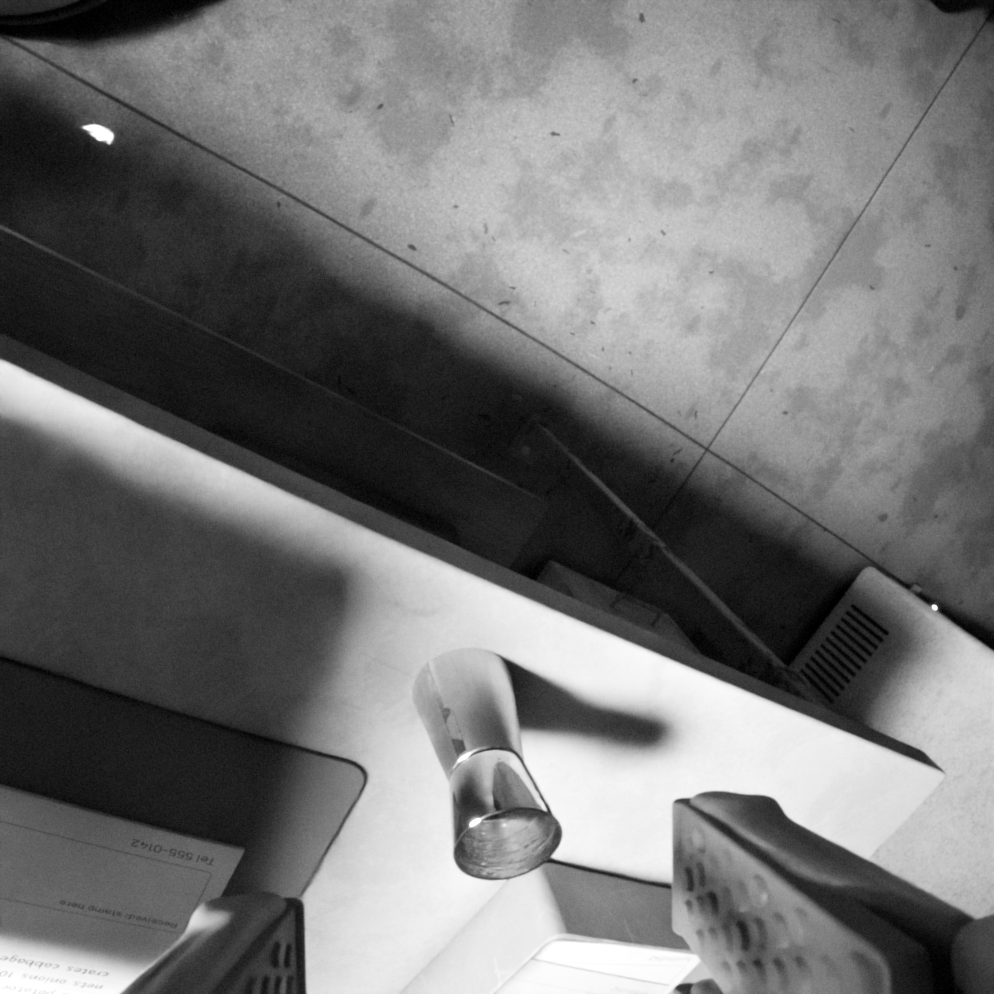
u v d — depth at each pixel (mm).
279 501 231
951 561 1627
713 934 66
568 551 1332
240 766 270
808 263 1198
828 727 356
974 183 1205
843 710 1393
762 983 54
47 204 879
